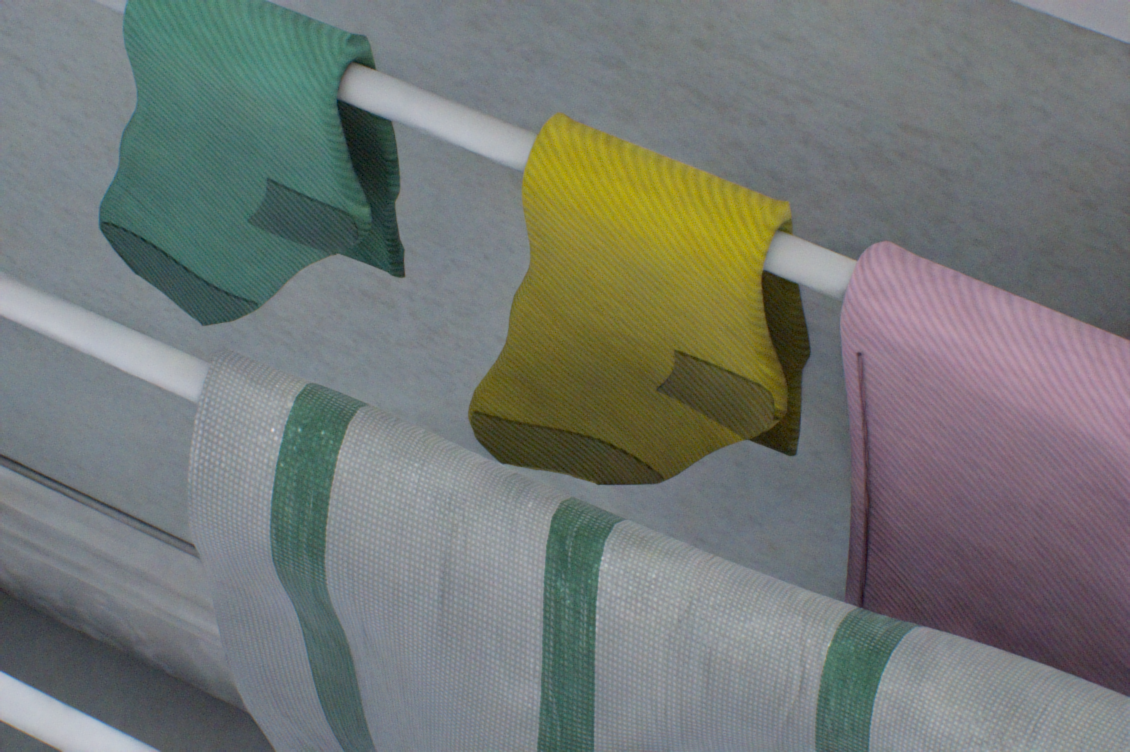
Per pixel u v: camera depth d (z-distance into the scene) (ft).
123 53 3.173
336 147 2.241
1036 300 2.686
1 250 3.778
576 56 2.737
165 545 4.330
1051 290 2.660
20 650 4.732
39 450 4.312
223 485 2.091
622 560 1.982
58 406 4.127
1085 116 2.426
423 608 2.073
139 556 4.379
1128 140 2.422
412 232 3.180
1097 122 2.424
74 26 3.178
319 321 3.477
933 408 2.110
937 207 2.644
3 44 3.298
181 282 2.536
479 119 2.180
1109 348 2.025
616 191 2.125
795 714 1.972
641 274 2.164
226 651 2.305
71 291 3.772
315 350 3.548
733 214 2.102
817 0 2.481
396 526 2.042
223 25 2.224
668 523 3.454
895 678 1.920
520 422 2.433
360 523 2.053
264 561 2.128
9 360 4.079
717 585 1.966
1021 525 2.166
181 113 2.314
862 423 2.167
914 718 1.916
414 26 2.835
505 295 3.192
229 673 4.531
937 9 2.409
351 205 2.292
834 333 2.914
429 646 2.095
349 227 2.315
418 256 3.218
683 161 2.794
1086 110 2.418
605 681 2.028
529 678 2.061
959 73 2.465
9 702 1.985
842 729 1.962
